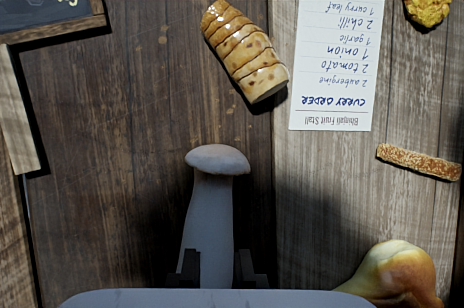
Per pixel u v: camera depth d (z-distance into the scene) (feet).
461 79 1.447
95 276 1.262
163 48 1.187
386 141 1.418
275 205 1.374
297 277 1.433
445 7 1.321
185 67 1.212
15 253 1.192
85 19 1.092
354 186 1.421
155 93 1.205
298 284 1.440
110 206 1.234
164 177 1.257
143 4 1.152
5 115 1.077
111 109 1.184
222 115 1.264
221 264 1.203
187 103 1.233
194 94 1.233
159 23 1.172
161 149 1.239
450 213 1.544
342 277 1.478
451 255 1.584
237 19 1.128
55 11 1.077
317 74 1.307
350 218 1.441
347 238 1.453
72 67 1.138
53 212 1.198
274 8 1.246
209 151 1.171
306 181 1.373
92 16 1.098
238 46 1.129
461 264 1.604
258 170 1.325
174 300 0.478
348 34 1.307
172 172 1.260
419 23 1.330
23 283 1.213
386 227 1.484
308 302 0.481
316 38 1.284
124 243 1.265
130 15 1.149
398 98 1.399
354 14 1.299
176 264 1.318
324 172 1.383
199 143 1.263
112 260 1.266
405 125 1.425
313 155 1.362
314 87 1.312
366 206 1.447
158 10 1.165
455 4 1.386
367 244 1.478
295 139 1.336
